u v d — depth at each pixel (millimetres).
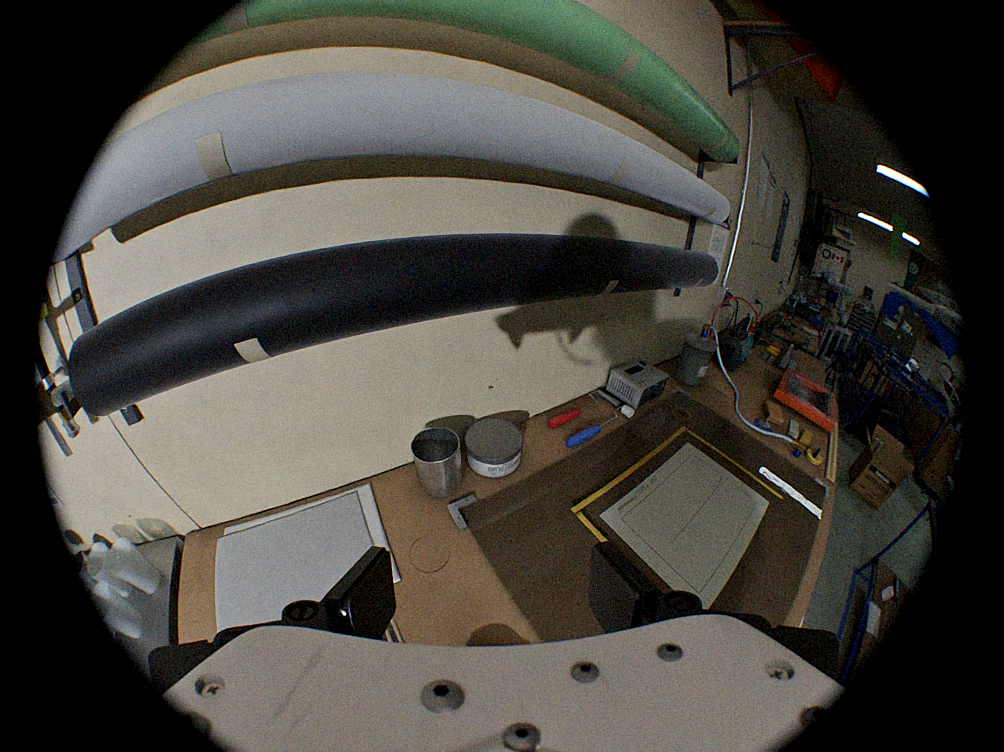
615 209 531
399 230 352
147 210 140
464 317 481
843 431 1797
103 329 105
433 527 447
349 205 299
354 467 508
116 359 115
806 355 1360
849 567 720
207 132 96
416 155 236
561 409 747
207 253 222
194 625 191
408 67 225
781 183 1095
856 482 1152
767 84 562
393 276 251
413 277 261
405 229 355
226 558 315
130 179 67
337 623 53
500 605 339
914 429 1223
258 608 265
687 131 388
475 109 201
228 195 205
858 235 2298
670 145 508
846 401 2005
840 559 798
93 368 96
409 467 561
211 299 169
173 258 194
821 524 361
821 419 620
